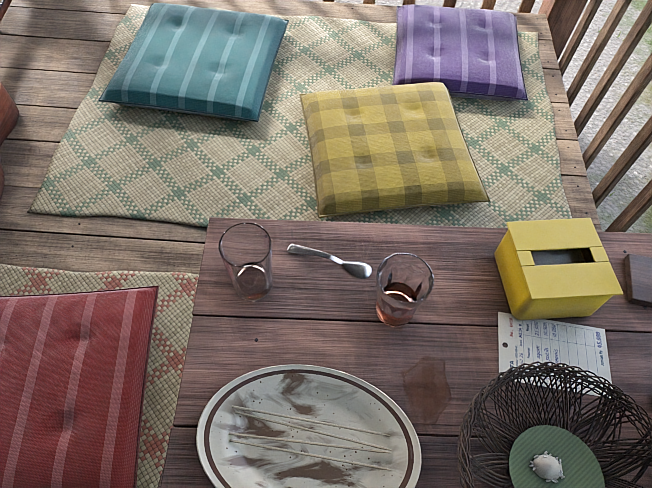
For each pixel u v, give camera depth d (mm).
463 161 1200
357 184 1154
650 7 1168
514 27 1476
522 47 1522
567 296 665
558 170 1272
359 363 694
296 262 775
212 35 1411
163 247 1134
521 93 1358
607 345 716
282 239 797
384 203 1156
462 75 1359
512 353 706
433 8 1509
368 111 1274
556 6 1615
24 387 894
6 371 908
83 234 1148
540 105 1393
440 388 678
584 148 1886
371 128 1243
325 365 692
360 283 759
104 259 1114
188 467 621
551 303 683
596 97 1382
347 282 759
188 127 1323
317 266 773
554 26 1673
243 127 1328
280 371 663
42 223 1159
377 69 1459
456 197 1170
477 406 601
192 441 637
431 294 752
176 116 1343
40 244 1130
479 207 1208
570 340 718
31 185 1215
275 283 756
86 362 921
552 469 592
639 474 595
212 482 591
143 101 1315
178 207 1187
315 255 770
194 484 611
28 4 1580
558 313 715
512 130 1343
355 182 1156
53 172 1233
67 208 1178
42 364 916
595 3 1430
